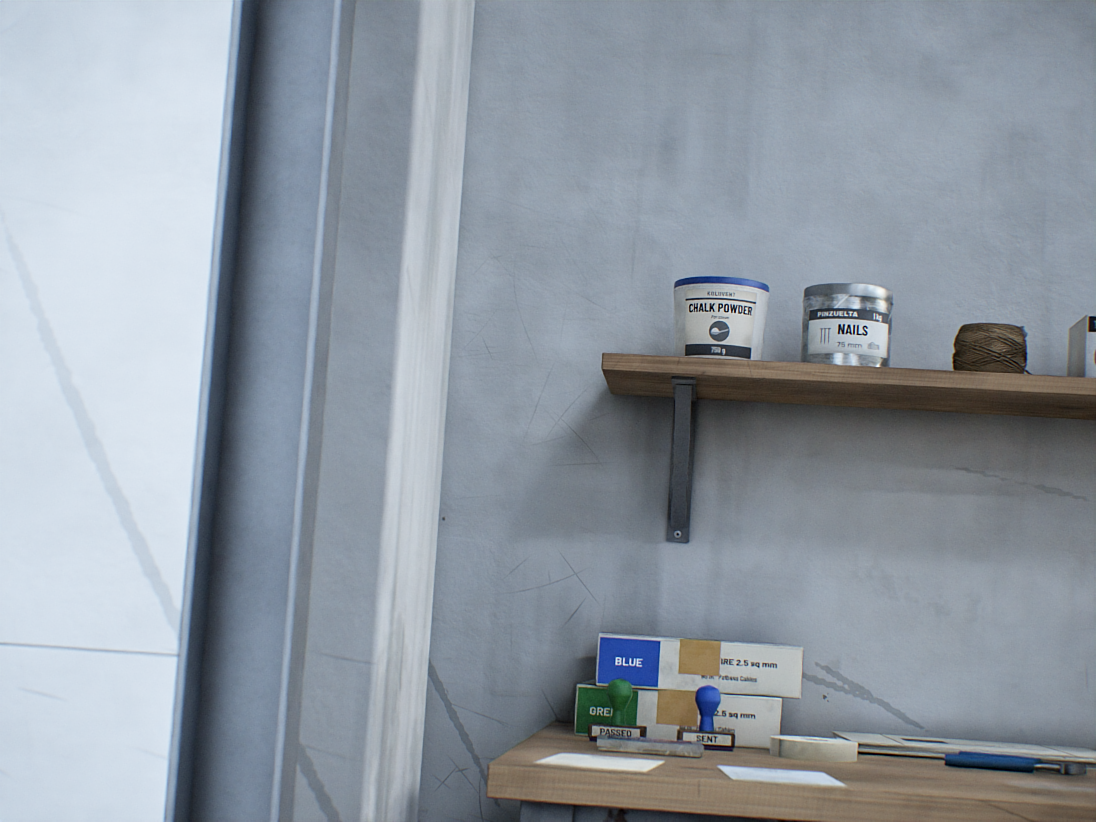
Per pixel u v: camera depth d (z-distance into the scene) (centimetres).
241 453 146.5
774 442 247.8
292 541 145.4
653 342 250.8
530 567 248.8
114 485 142.1
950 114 250.7
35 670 141.0
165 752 139.4
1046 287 247.0
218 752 144.0
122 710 140.1
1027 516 243.9
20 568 142.0
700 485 248.0
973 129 250.2
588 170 254.2
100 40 146.2
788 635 244.8
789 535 246.3
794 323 249.4
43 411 143.2
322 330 144.5
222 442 146.8
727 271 251.0
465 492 250.7
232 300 147.7
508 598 248.6
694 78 254.4
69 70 146.2
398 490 162.6
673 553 247.3
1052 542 243.2
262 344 147.4
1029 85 250.3
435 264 176.5
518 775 171.4
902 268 249.0
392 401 159.4
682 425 235.7
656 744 195.6
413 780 180.4
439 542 250.2
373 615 157.4
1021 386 222.1
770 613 245.3
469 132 256.3
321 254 142.8
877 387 226.3
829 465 246.9
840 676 243.6
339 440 159.3
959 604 243.4
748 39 254.3
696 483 248.1
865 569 244.9
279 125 149.3
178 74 145.4
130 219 144.4
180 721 139.6
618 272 252.2
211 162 144.3
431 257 173.9
